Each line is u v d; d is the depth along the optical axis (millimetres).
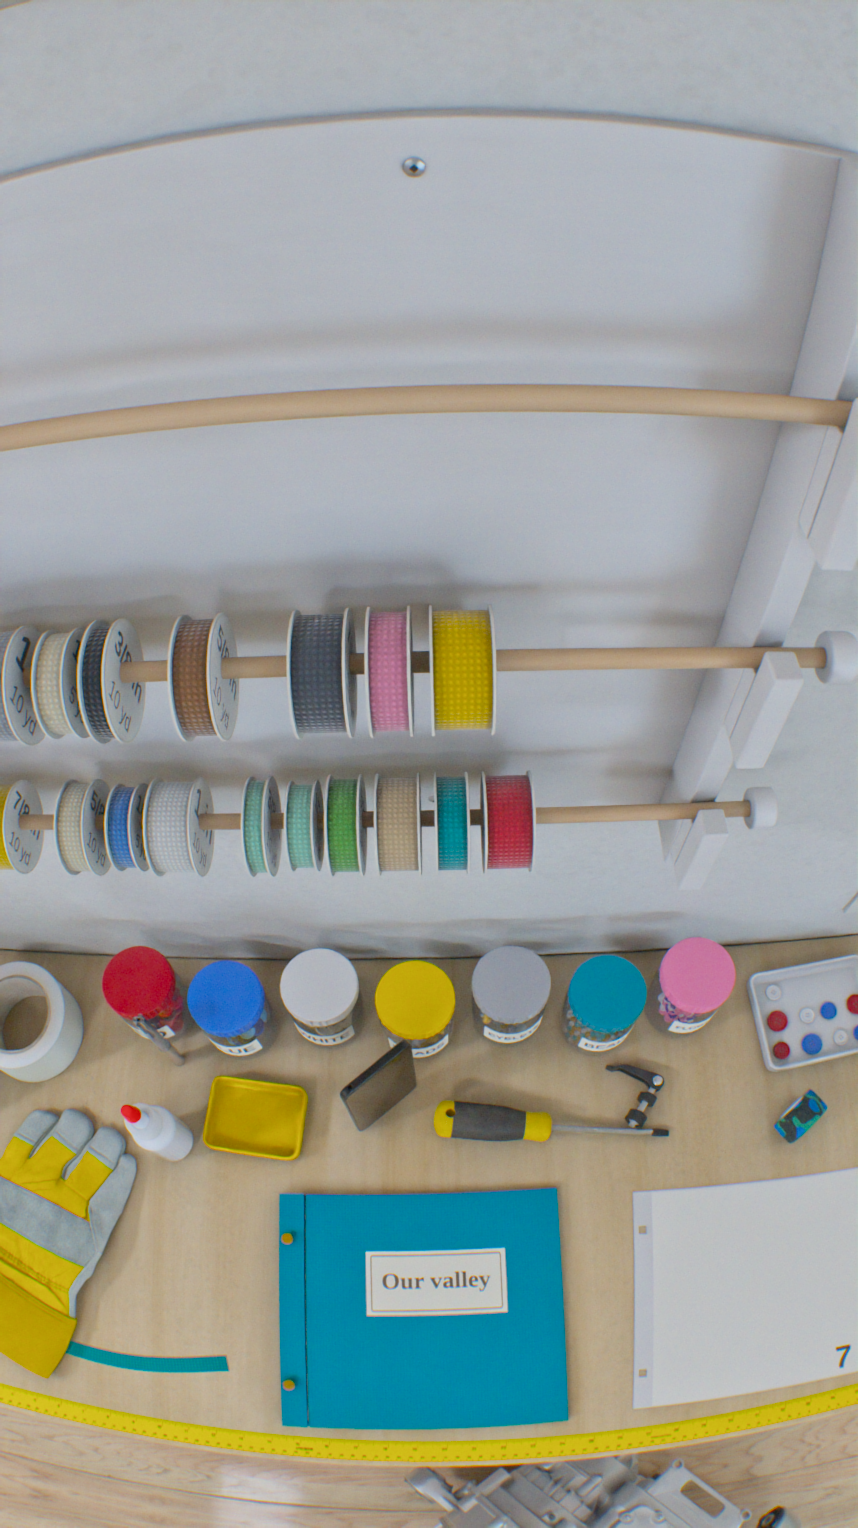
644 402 286
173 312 306
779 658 386
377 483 380
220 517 394
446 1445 587
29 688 415
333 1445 588
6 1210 692
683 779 537
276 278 297
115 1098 780
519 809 500
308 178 263
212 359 325
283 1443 588
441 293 304
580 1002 733
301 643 389
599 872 714
